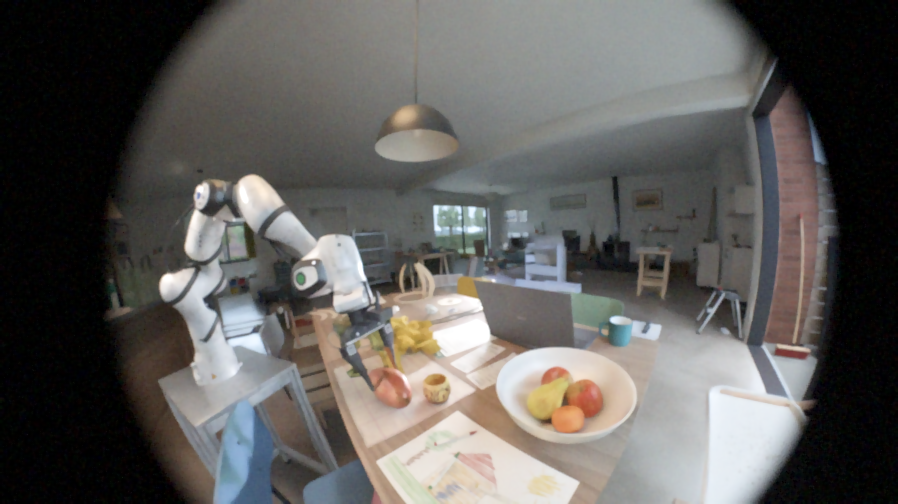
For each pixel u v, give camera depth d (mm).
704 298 2766
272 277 4260
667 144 2843
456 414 464
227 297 4776
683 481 590
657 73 1336
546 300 603
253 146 2105
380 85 1665
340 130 2357
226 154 2029
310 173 3665
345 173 4077
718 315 2109
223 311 3487
